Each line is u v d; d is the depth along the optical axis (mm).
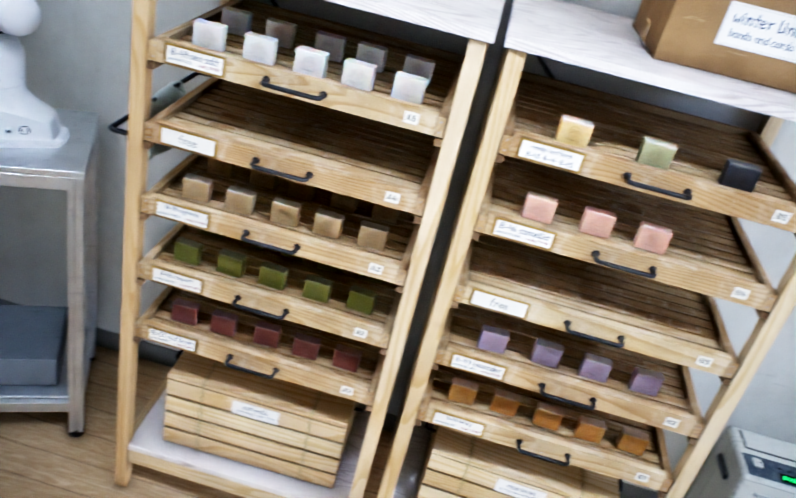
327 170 1579
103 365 2569
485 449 1998
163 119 1650
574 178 1880
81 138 1998
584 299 1735
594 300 1741
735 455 2095
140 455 2097
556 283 1773
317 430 1998
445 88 1694
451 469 1977
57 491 2105
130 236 1749
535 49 1369
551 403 1971
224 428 2054
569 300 1717
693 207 1877
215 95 1861
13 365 2168
